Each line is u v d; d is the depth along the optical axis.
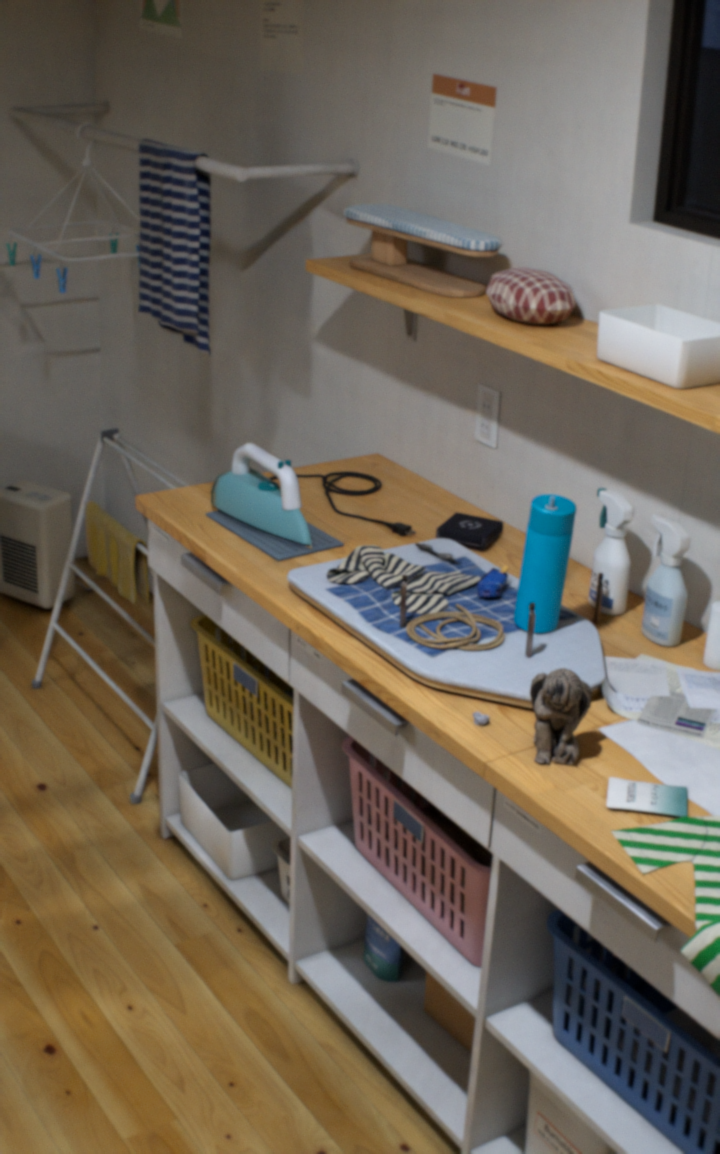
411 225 2.744
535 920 2.255
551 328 2.512
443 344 2.984
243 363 3.757
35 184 4.256
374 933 2.810
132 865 3.242
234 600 2.726
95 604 4.487
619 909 1.853
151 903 3.116
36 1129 2.489
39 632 4.296
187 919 3.070
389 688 2.260
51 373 4.518
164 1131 2.502
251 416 3.775
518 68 2.603
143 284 3.464
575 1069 2.178
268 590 2.578
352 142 3.121
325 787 2.731
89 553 3.852
